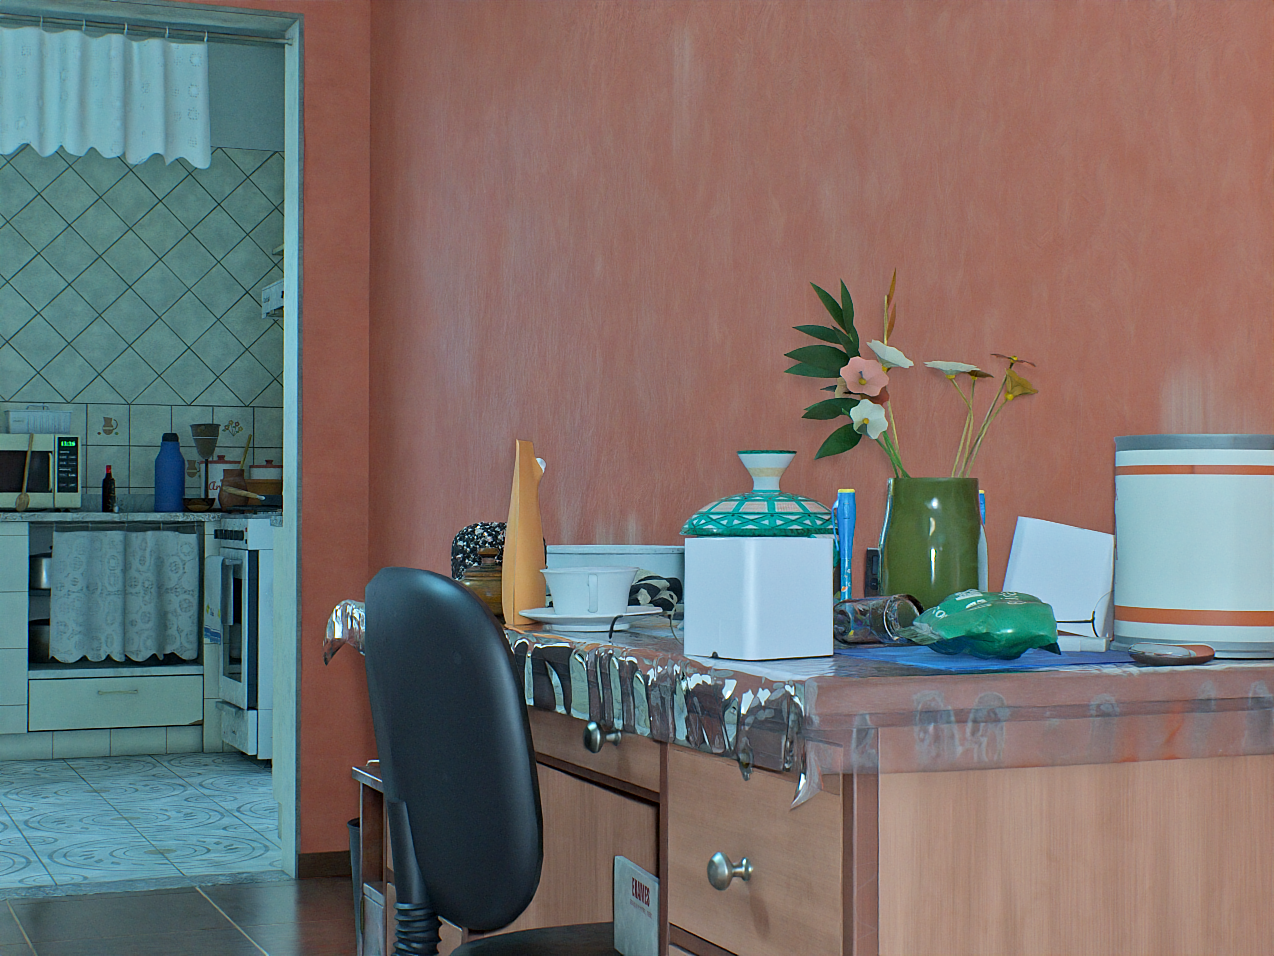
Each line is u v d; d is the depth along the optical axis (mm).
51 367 7830
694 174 3216
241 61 8130
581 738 2068
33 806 6132
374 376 4984
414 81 4679
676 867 1814
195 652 7487
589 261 3639
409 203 4710
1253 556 1734
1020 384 2003
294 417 4987
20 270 7792
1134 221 2157
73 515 7257
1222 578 1734
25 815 5957
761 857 1655
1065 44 2277
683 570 2608
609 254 3549
